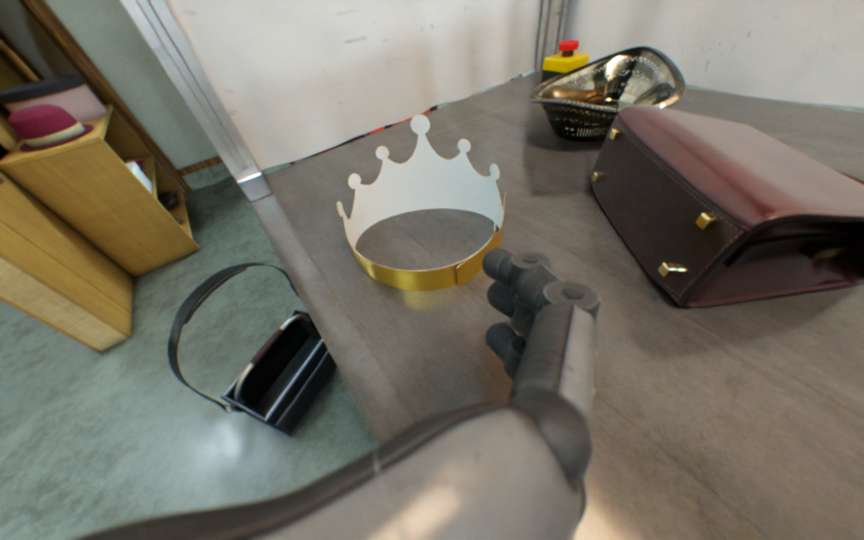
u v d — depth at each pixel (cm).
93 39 161.4
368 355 25.2
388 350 25.3
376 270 29.7
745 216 19.3
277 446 91.2
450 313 27.3
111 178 132.6
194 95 39.0
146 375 114.3
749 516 15.9
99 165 128.3
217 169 245.8
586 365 7.1
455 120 60.4
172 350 64.6
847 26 42.2
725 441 18.3
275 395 101.7
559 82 56.2
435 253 33.2
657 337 23.4
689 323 24.0
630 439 18.9
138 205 142.9
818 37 44.4
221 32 41.3
